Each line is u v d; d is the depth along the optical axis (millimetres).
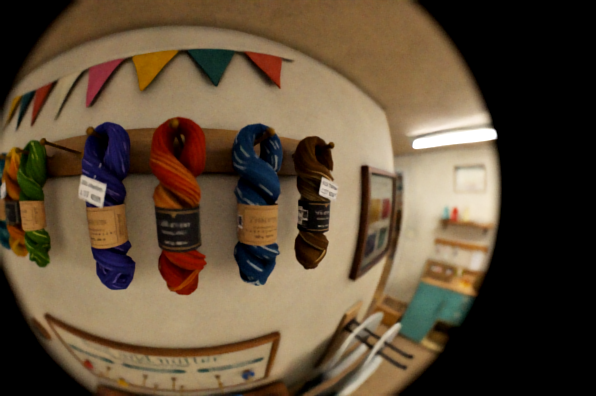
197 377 210
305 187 220
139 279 210
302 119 316
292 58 296
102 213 119
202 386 210
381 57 223
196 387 202
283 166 279
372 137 437
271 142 190
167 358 191
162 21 183
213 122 254
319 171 201
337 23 177
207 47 228
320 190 198
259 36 282
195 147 157
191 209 158
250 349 264
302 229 223
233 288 268
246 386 287
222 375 236
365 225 374
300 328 339
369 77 342
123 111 198
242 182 197
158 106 221
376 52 214
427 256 746
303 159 215
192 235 158
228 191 264
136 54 179
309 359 394
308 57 336
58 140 132
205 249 252
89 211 111
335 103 361
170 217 143
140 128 199
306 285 330
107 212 124
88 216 111
